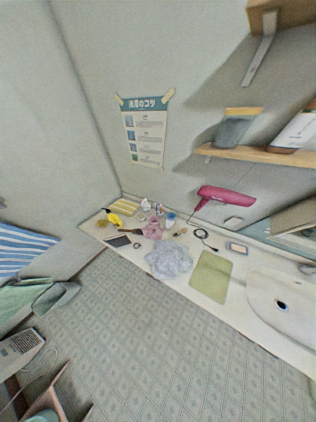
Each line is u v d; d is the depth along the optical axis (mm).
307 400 651
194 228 760
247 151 277
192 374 723
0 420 577
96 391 688
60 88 388
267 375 714
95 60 340
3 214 452
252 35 195
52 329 887
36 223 572
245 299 478
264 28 171
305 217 315
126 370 740
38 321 922
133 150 547
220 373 723
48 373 739
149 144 476
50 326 899
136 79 327
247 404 647
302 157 238
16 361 653
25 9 275
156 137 435
